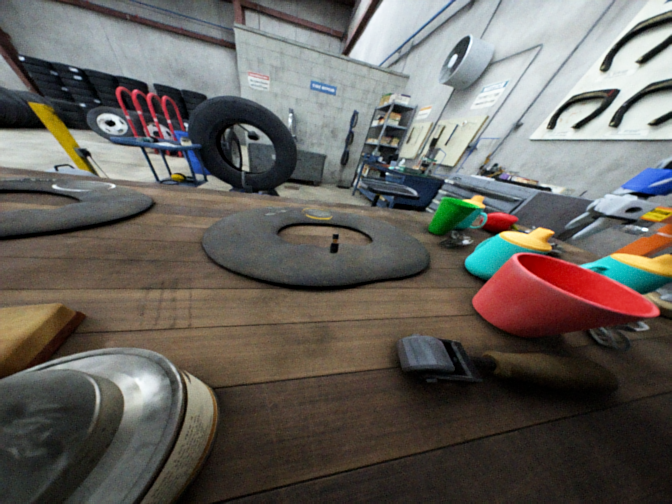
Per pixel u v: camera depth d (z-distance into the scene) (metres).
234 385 0.130
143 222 0.300
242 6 7.577
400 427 0.124
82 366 0.073
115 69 8.418
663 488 0.118
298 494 0.094
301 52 3.047
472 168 2.096
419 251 0.341
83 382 0.057
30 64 7.422
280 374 0.140
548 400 0.155
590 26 1.305
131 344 0.142
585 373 0.152
